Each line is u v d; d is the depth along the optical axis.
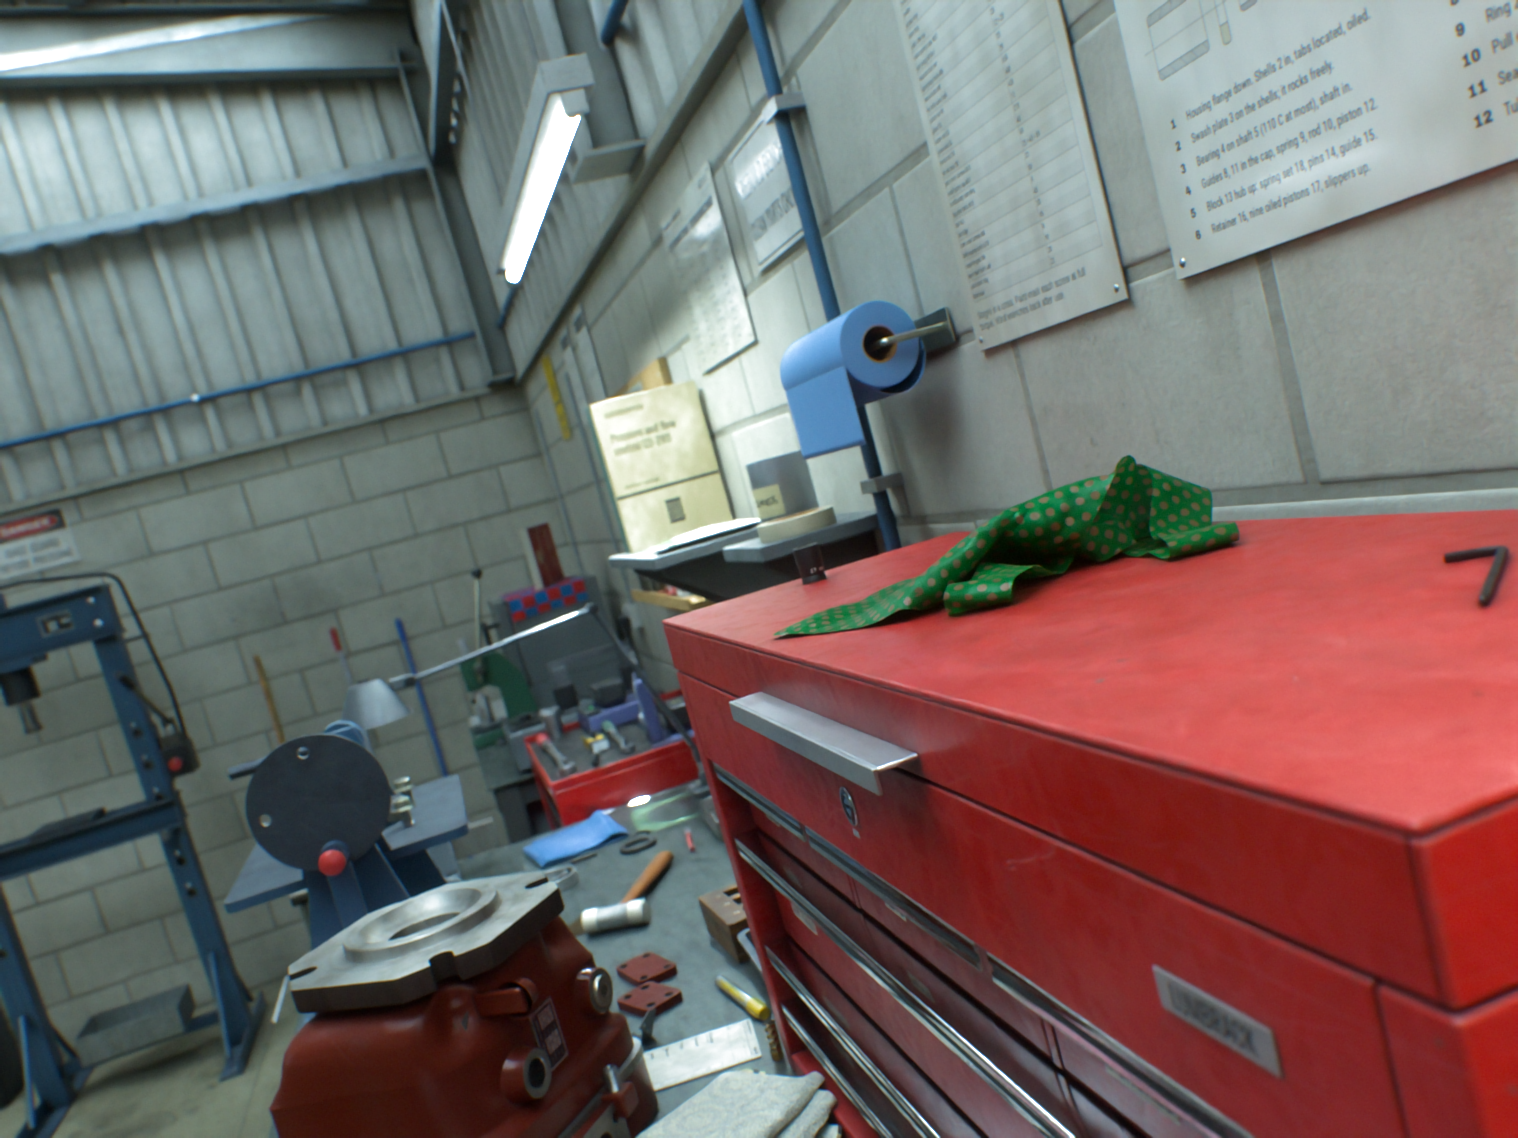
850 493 1.912
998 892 0.625
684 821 2.489
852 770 0.707
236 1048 4.604
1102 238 1.096
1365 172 0.806
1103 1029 0.553
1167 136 0.976
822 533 1.741
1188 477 1.091
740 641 1.009
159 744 4.553
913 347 1.440
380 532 5.349
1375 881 0.349
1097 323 1.153
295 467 5.250
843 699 0.780
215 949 4.602
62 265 4.985
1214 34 0.896
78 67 4.881
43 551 5.010
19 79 4.812
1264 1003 0.421
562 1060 1.258
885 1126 1.050
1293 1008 0.406
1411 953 0.343
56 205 4.975
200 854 5.222
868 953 0.932
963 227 1.325
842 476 1.924
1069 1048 0.680
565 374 4.145
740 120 1.892
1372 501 0.891
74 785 5.084
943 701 0.620
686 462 2.560
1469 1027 0.334
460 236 5.284
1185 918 0.455
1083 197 1.105
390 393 5.338
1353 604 0.576
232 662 5.220
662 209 2.453
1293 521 0.850
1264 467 0.992
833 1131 1.199
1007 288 1.276
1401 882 0.338
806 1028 1.266
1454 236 0.764
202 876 4.631
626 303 3.005
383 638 5.372
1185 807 0.433
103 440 5.049
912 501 1.691
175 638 5.157
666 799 2.701
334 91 5.224
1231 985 0.438
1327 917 0.374
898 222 1.485
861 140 1.514
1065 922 0.558
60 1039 4.694
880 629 0.874
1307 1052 0.406
